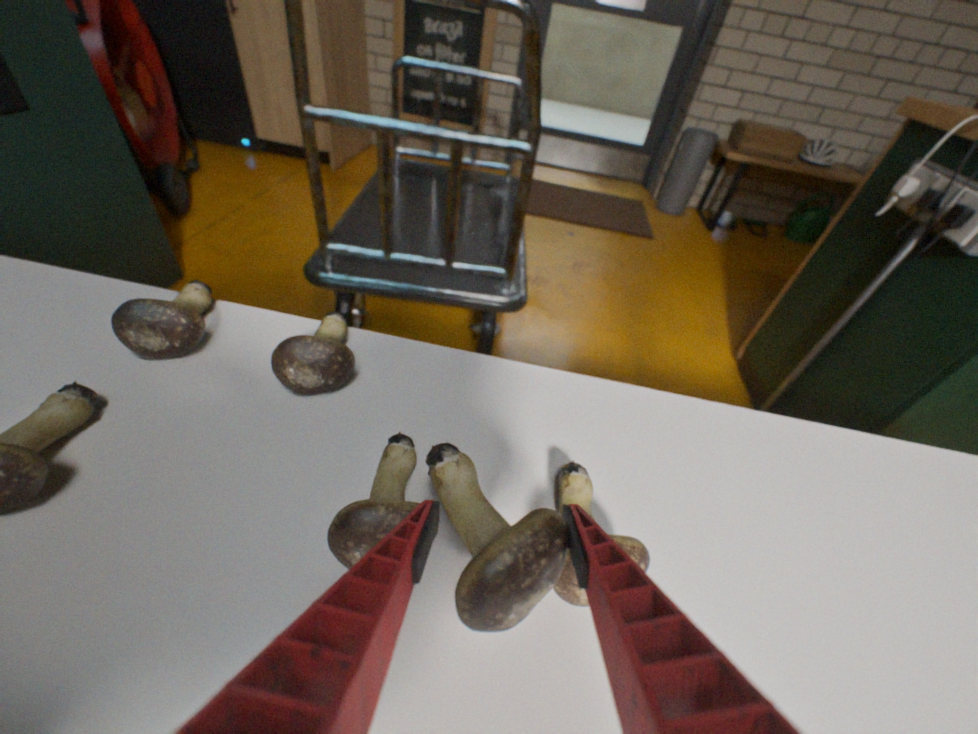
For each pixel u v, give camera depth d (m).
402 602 0.094
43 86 0.991
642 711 0.062
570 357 1.509
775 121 2.523
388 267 1.234
